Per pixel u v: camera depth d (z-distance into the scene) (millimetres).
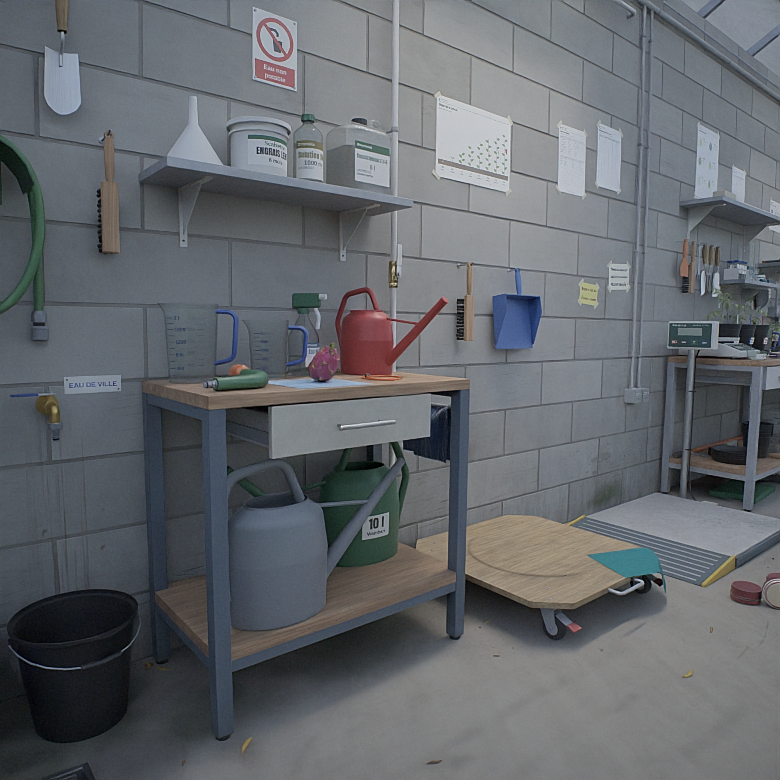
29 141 1433
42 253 1476
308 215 1936
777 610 2038
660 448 3545
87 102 1505
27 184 1361
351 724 1446
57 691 1319
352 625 1589
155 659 1694
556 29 2638
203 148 1535
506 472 2665
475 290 2446
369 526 1857
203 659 1409
